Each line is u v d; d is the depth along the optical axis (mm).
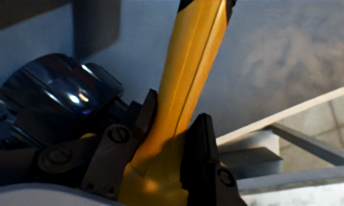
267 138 619
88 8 216
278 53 235
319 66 241
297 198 305
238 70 236
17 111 140
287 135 540
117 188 52
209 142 87
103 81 156
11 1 211
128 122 84
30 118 127
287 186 311
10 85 137
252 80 239
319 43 236
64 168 55
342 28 235
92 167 53
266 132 615
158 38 225
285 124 849
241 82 239
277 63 237
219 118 244
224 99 241
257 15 227
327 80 244
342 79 245
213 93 239
